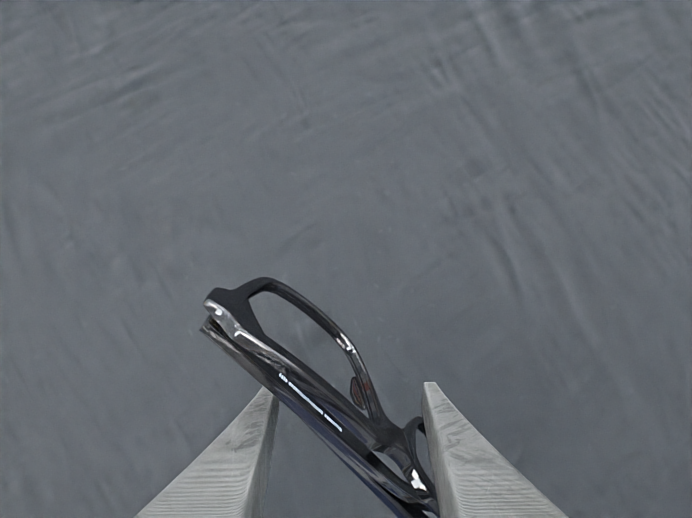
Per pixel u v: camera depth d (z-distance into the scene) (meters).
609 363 0.410
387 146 0.442
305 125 0.442
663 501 0.388
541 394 0.401
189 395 0.385
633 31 0.485
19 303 0.393
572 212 0.438
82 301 0.397
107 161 0.424
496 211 0.434
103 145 0.427
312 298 0.408
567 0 0.488
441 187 0.436
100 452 0.373
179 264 0.408
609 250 0.432
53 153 0.423
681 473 0.394
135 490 0.368
